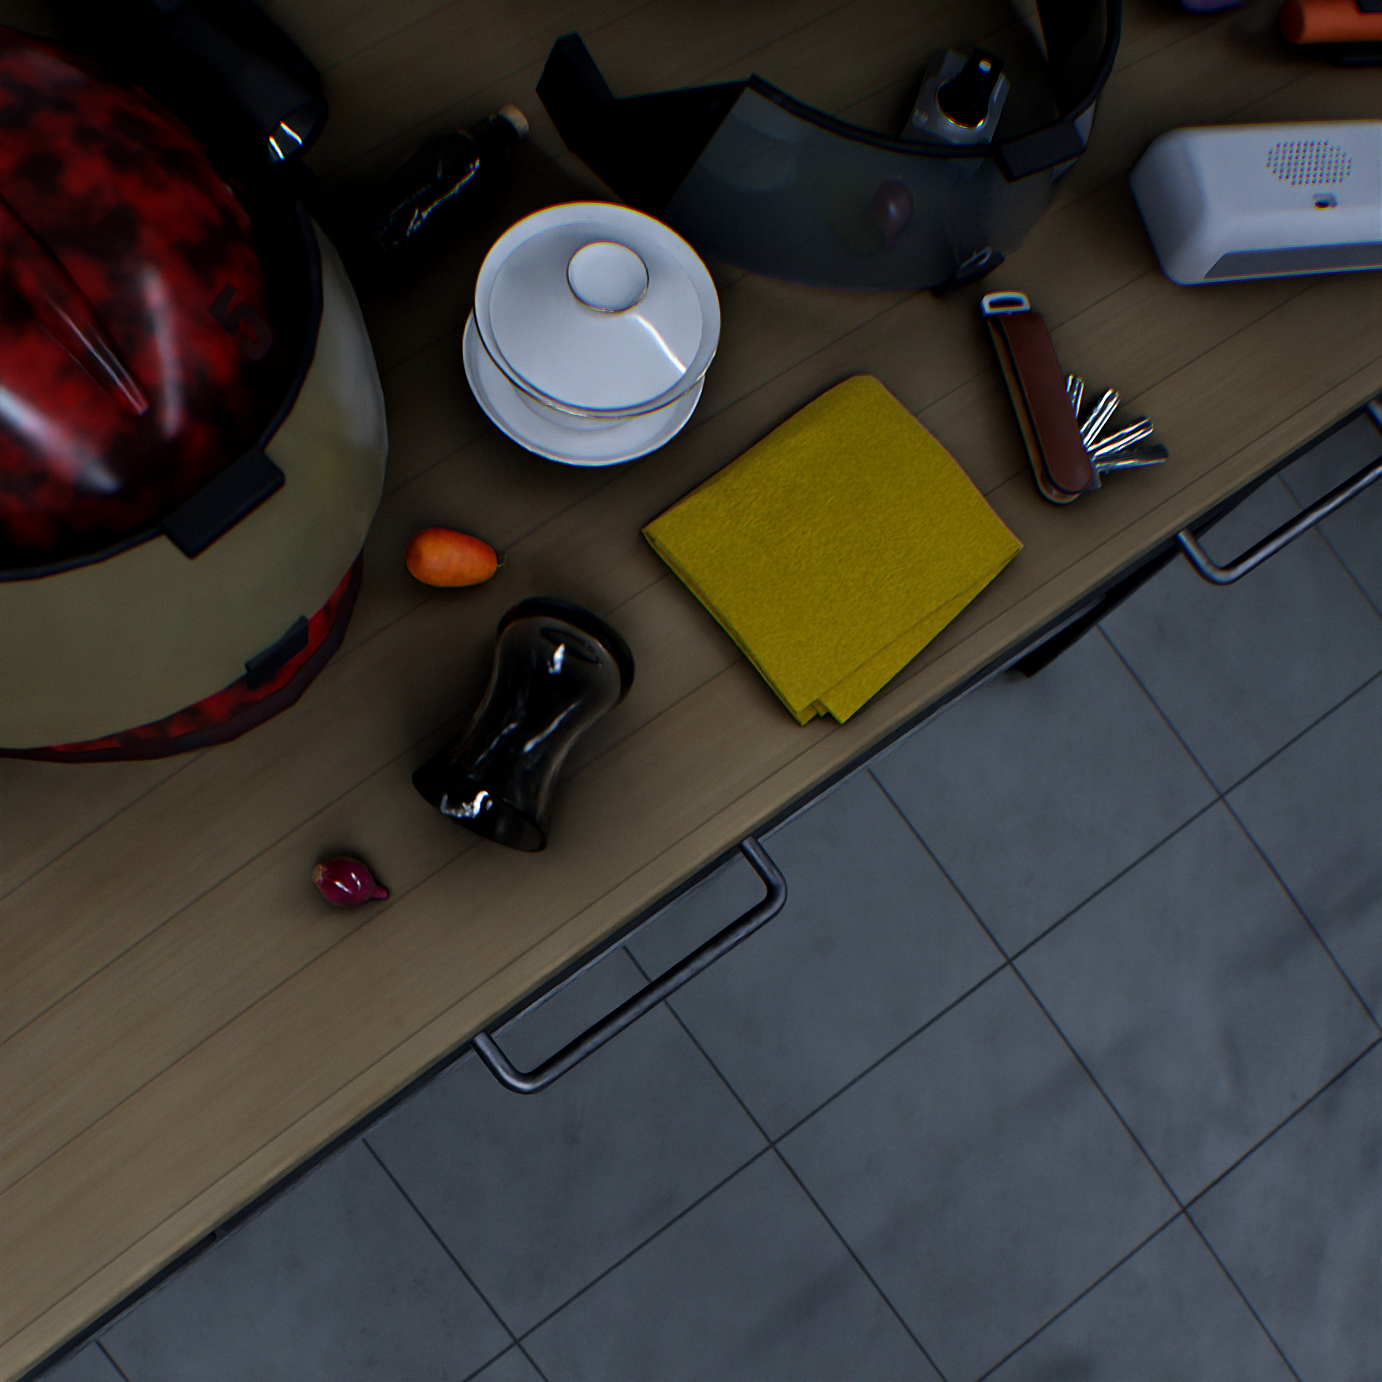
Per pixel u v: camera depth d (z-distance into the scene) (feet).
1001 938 5.554
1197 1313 5.622
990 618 2.470
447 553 2.277
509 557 2.377
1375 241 2.480
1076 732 5.607
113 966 2.296
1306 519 2.892
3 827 2.279
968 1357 5.512
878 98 2.469
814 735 2.430
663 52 2.424
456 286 2.374
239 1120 2.314
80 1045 2.288
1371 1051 5.730
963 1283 5.514
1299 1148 5.684
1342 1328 5.694
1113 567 2.501
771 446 2.401
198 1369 5.195
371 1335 5.265
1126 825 5.623
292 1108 2.324
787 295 2.440
